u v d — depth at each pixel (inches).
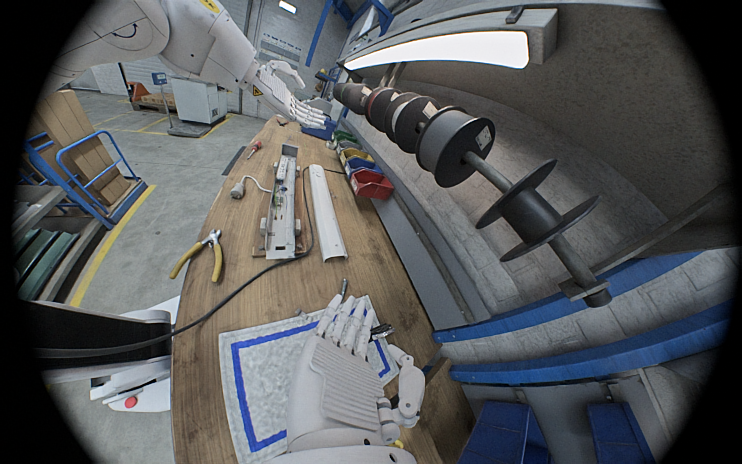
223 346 5.99
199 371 4.27
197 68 2.78
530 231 5.30
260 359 6.87
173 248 23.19
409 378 3.51
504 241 12.05
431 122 8.20
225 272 8.97
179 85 29.37
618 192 4.03
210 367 4.81
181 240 25.64
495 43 3.57
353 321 6.57
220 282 8.31
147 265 16.67
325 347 3.68
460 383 12.56
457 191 16.47
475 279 14.46
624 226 3.81
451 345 16.03
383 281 18.01
